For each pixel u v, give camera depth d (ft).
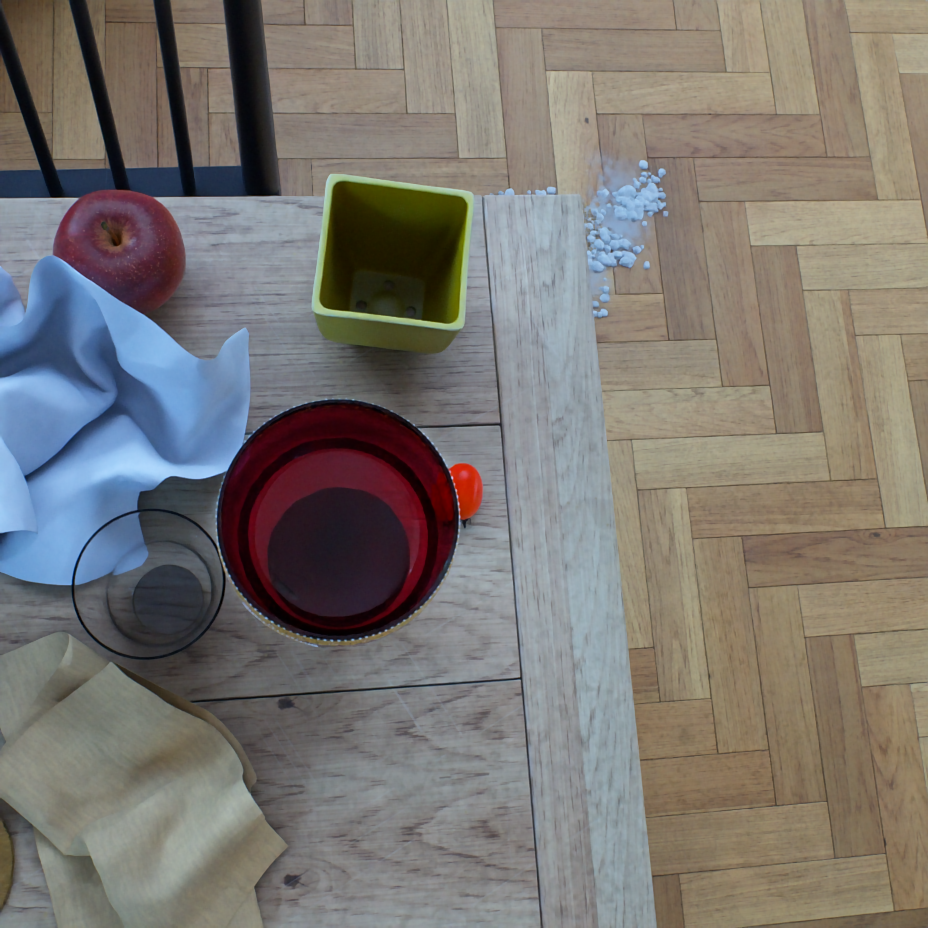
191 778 2.040
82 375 2.185
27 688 2.095
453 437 2.322
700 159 5.360
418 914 2.098
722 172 5.359
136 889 1.883
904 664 4.910
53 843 2.012
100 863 1.878
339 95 5.191
